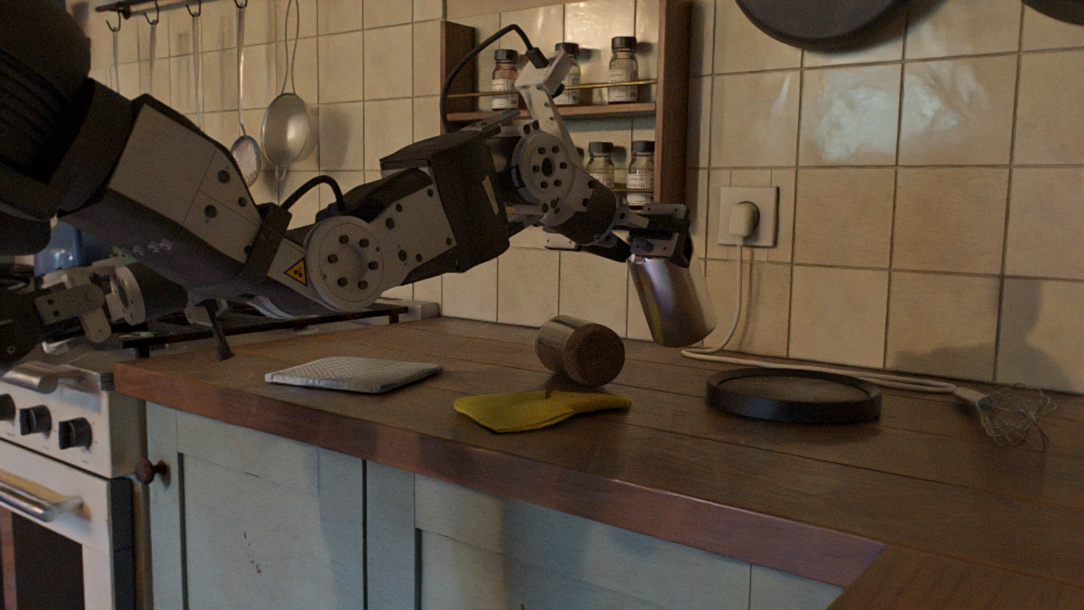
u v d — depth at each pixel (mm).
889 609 490
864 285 1186
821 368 1157
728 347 1311
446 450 819
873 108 1160
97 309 805
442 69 1494
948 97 1106
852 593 509
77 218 485
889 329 1172
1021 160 1065
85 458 1213
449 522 881
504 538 840
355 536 967
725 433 853
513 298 1542
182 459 1170
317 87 1794
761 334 1279
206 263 497
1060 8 995
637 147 1316
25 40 411
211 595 1158
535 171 695
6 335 737
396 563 931
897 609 490
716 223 1305
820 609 661
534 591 834
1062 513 646
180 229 483
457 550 889
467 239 652
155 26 1991
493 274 1564
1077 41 1021
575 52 1384
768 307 1269
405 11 1634
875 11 1093
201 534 1160
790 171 1232
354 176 1752
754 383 1007
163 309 858
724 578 707
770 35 1190
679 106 1293
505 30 706
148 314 850
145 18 2135
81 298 790
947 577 533
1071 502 671
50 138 478
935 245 1130
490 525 849
